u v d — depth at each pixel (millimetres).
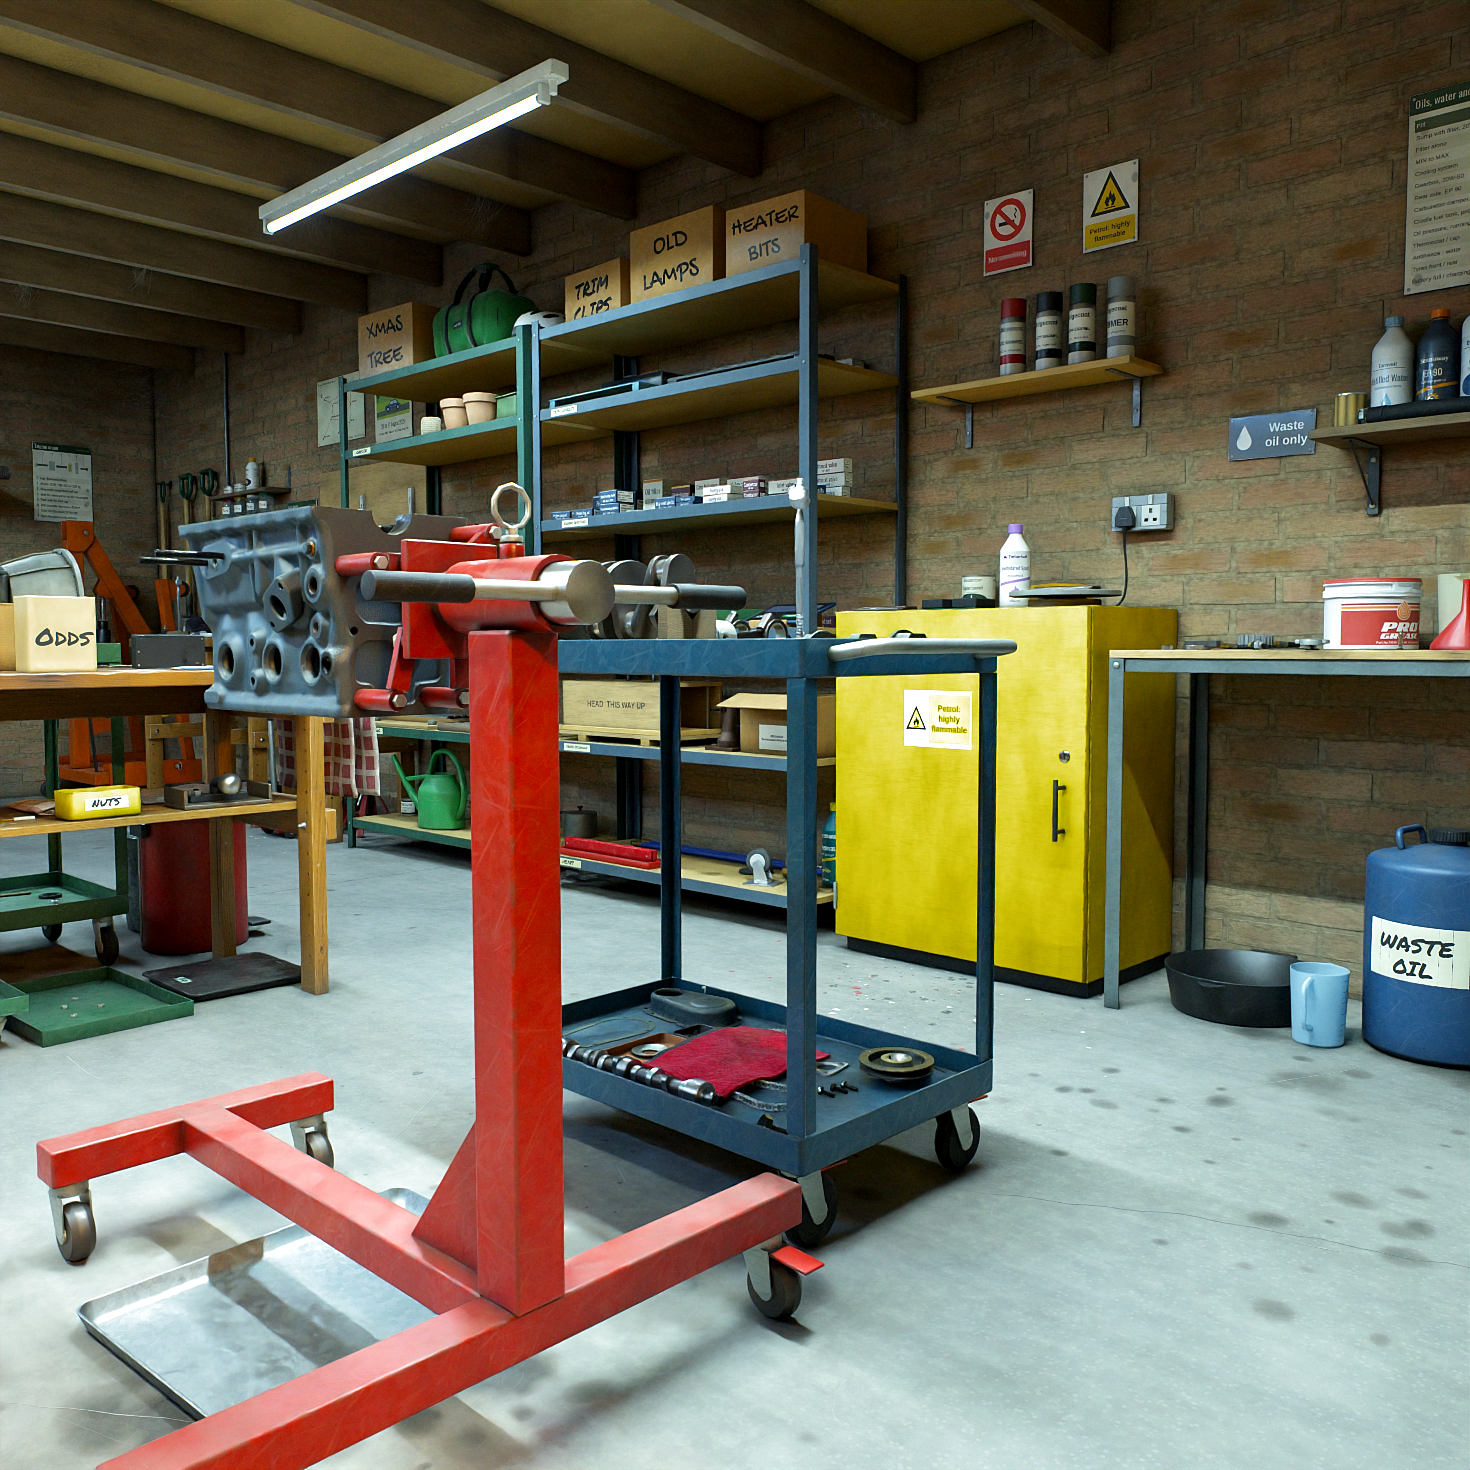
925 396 3470
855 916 3363
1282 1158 2031
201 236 5176
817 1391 1399
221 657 1541
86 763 6712
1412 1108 2249
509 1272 1261
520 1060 1244
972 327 3561
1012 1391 1398
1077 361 3199
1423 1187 1922
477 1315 1262
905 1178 1957
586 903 4050
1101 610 2903
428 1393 1190
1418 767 2823
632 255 3944
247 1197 1893
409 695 1411
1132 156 3218
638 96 3686
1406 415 2637
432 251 5267
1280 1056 2534
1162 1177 1959
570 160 4266
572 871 4625
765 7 3190
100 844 5274
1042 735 2955
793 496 2089
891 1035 2098
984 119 3505
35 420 6904
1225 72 3047
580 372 4730
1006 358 3337
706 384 3670
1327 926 2973
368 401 5751
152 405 7341
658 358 4440
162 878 3374
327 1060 2519
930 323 3658
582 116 4009
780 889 3645
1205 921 3175
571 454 4786
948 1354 1471
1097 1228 1788
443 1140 2111
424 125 3637
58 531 7008
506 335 4531
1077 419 3352
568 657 1924
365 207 4389
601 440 4664
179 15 3334
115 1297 1561
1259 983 2984
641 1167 2000
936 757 3162
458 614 1267
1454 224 2721
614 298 4028
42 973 3193
